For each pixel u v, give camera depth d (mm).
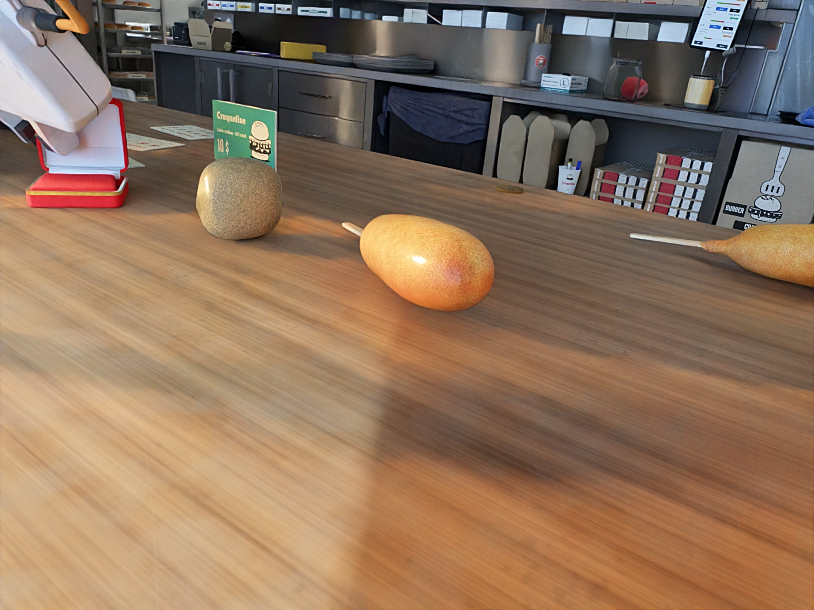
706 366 259
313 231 388
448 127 2482
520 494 173
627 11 2280
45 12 283
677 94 2261
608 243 422
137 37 4945
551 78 2300
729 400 234
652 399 229
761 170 1875
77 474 165
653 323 297
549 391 228
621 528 164
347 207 451
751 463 197
